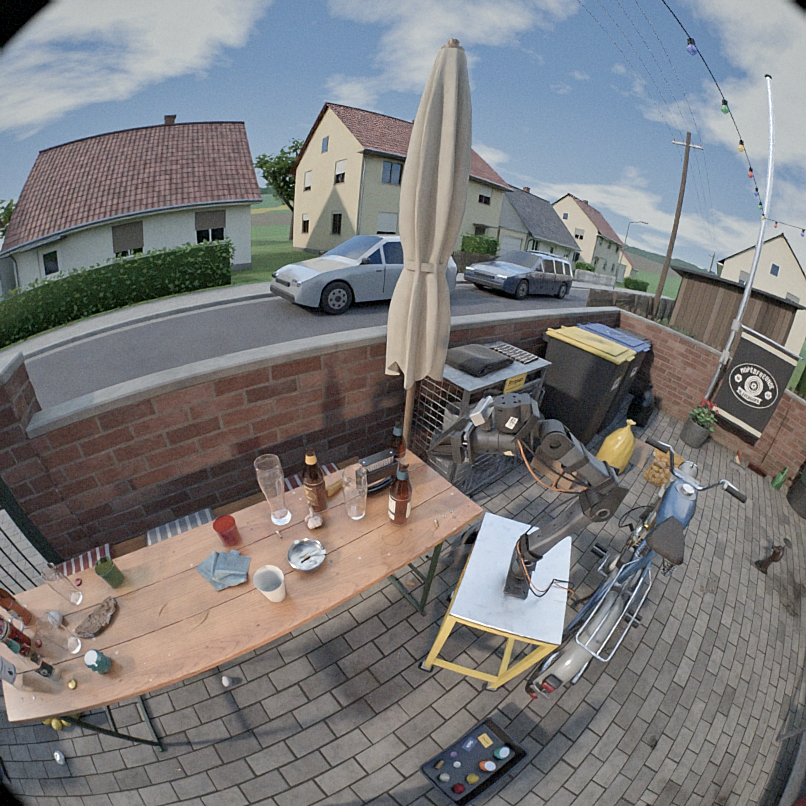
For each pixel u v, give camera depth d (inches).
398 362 52.85
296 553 33.93
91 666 13.88
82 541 35.54
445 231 40.44
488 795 26.32
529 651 50.60
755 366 98.69
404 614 56.56
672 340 136.01
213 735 28.58
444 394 85.14
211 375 43.60
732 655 41.00
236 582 28.70
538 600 32.91
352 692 41.78
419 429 85.41
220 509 50.37
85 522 35.35
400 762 31.61
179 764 21.24
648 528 45.28
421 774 29.90
